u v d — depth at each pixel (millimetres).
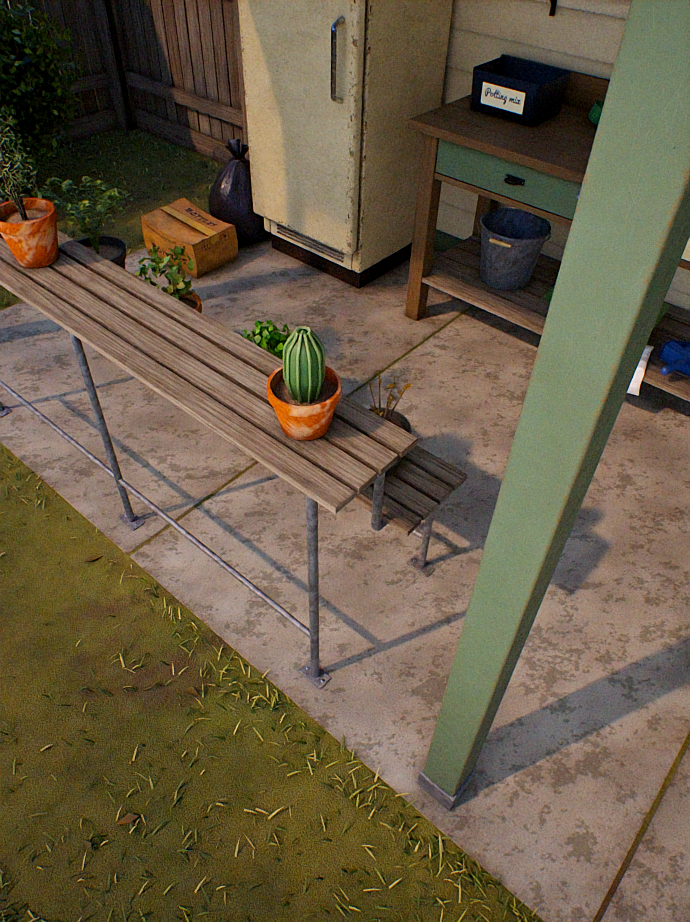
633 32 528
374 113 2725
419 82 2848
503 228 2946
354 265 3176
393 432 1418
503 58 2639
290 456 1360
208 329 1664
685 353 2497
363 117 2702
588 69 2626
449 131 2444
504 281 2865
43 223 1761
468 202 3291
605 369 705
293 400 1351
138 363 1561
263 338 1784
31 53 3325
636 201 594
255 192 3257
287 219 3209
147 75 4390
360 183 2891
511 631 1066
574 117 2589
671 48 517
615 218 615
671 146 553
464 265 3050
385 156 2913
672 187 569
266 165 3109
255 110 2972
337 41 2513
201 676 1850
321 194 2978
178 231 3294
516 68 2633
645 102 548
